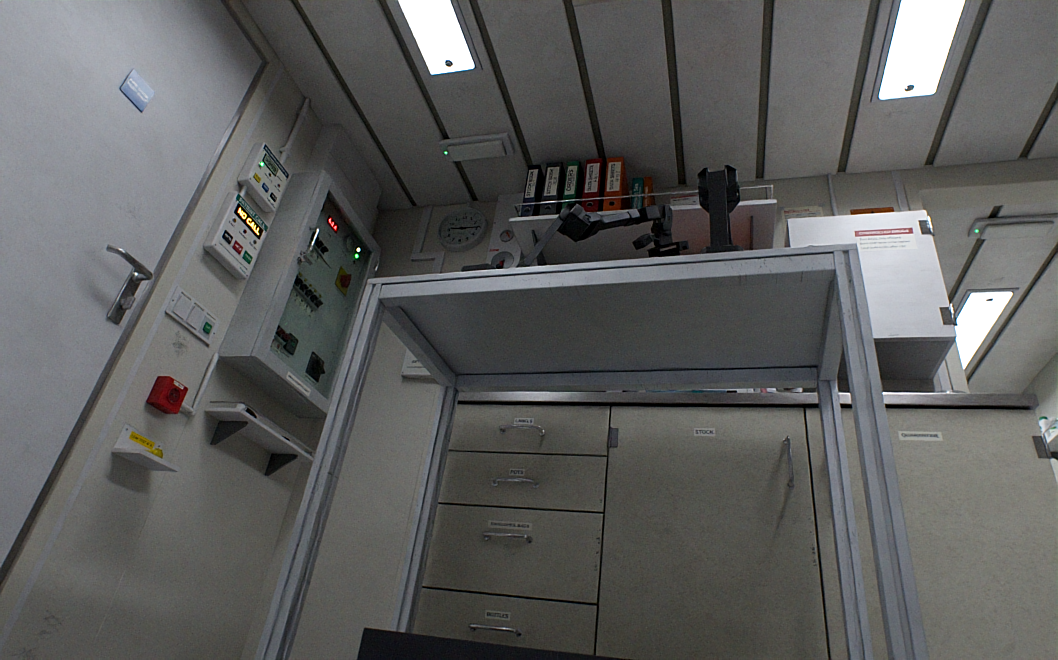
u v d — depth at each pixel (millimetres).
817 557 1413
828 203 2515
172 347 1918
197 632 1972
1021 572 1304
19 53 1512
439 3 2133
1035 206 2578
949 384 2032
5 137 1475
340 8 2220
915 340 1880
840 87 2232
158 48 1897
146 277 1769
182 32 1987
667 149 2577
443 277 1385
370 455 2436
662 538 1518
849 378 1042
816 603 1366
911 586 846
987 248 2820
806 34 2082
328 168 2581
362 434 2495
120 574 1725
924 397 1524
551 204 2512
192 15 2028
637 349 1535
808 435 1558
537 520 1617
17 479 1477
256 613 2216
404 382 2575
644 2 2062
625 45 2203
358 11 2222
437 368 1677
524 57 2297
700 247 2469
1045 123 2256
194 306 1985
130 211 1790
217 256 2081
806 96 2281
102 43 1721
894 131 2358
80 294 1639
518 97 2452
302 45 2372
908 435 1498
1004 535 1345
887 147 2424
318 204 2405
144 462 1761
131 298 1745
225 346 2100
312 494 1199
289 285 2225
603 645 1428
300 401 2333
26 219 1515
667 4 2076
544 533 1595
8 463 1459
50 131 1577
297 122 2512
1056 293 3019
